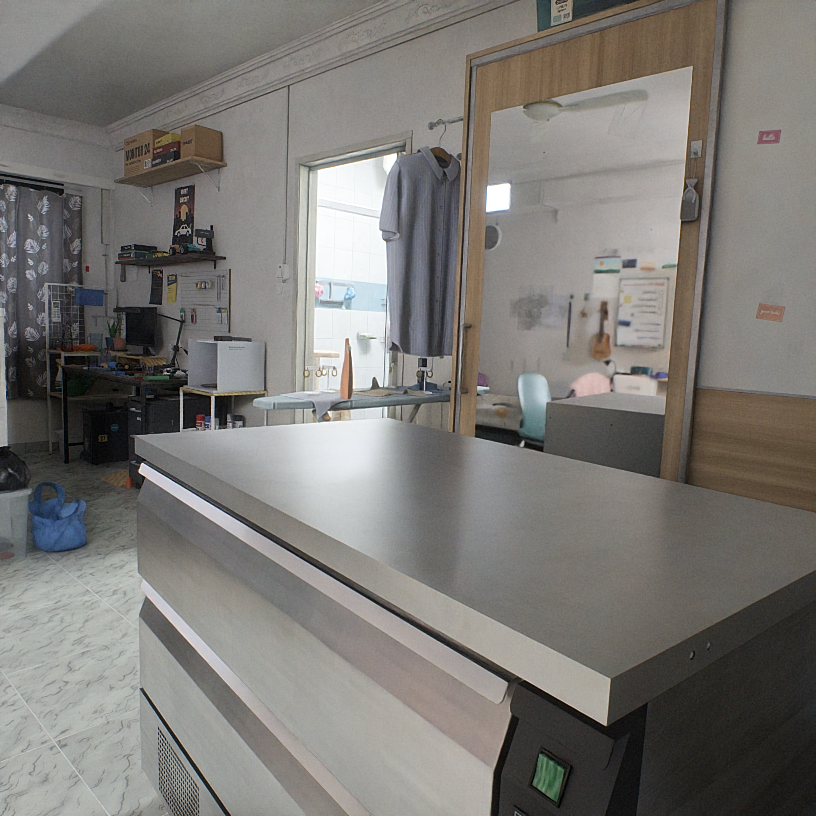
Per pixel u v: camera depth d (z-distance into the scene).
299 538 0.879
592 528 0.894
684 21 1.655
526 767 0.589
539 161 1.973
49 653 2.161
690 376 1.702
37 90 4.416
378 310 5.887
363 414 5.898
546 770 0.570
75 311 5.308
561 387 1.969
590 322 1.890
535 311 2.015
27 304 5.051
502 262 2.089
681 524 0.929
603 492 1.101
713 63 1.613
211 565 1.129
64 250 5.214
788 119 1.529
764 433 1.610
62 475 4.557
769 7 1.540
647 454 1.796
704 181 1.647
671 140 1.697
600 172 1.840
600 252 1.855
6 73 4.109
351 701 0.796
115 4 3.149
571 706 0.534
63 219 5.156
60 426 5.402
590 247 1.876
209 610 1.147
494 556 0.768
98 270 5.481
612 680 0.505
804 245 1.524
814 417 1.532
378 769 0.757
